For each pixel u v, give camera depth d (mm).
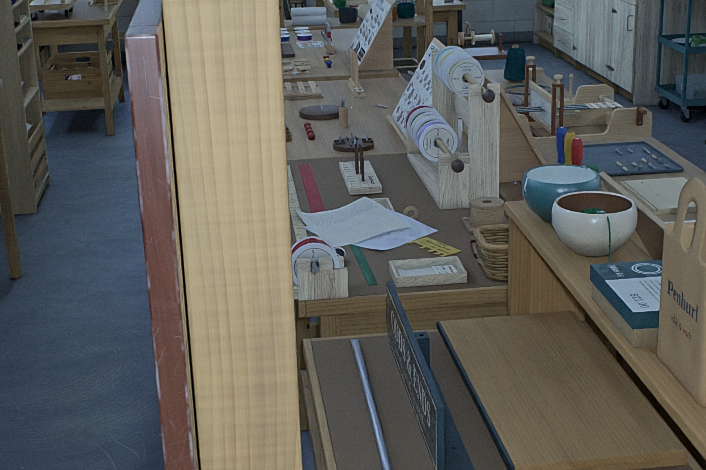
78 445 3809
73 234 5875
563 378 2156
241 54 905
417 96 4015
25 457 3745
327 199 3233
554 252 2097
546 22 10593
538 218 2284
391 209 3068
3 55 5957
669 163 3607
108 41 9872
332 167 3544
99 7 8097
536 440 1940
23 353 4514
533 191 2216
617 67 8420
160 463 3682
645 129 4201
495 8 10663
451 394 2175
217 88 911
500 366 2213
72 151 7468
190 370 970
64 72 7998
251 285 967
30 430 3917
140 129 838
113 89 8305
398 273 2655
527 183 2232
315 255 2522
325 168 3536
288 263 965
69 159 7280
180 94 910
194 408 998
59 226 6005
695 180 1511
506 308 2647
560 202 2117
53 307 4954
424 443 2003
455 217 3046
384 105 4518
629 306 1701
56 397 4145
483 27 10706
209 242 951
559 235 2071
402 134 3945
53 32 7601
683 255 1539
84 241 5766
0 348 4566
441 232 2936
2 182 5156
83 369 4359
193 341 977
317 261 2527
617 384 2126
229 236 951
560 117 4171
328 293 2533
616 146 3819
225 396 996
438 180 3323
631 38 8093
